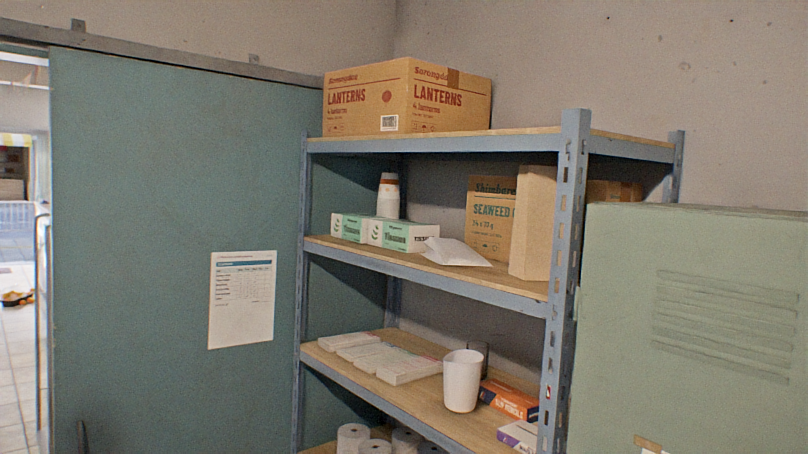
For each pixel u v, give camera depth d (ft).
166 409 5.063
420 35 6.115
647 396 2.727
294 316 5.845
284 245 5.675
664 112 3.996
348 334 5.873
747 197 3.582
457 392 4.173
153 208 4.799
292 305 5.814
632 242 2.772
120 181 4.604
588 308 2.977
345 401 6.418
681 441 2.600
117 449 4.820
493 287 3.532
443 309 5.910
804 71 3.324
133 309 4.781
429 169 6.042
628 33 4.200
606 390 2.903
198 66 4.892
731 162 3.652
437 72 4.642
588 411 2.990
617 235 2.835
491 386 4.461
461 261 4.151
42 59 4.326
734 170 3.639
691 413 2.561
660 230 2.658
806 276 2.198
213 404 5.357
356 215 5.536
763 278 2.317
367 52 6.259
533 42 4.903
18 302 21.433
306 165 5.742
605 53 4.354
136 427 4.906
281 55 5.577
